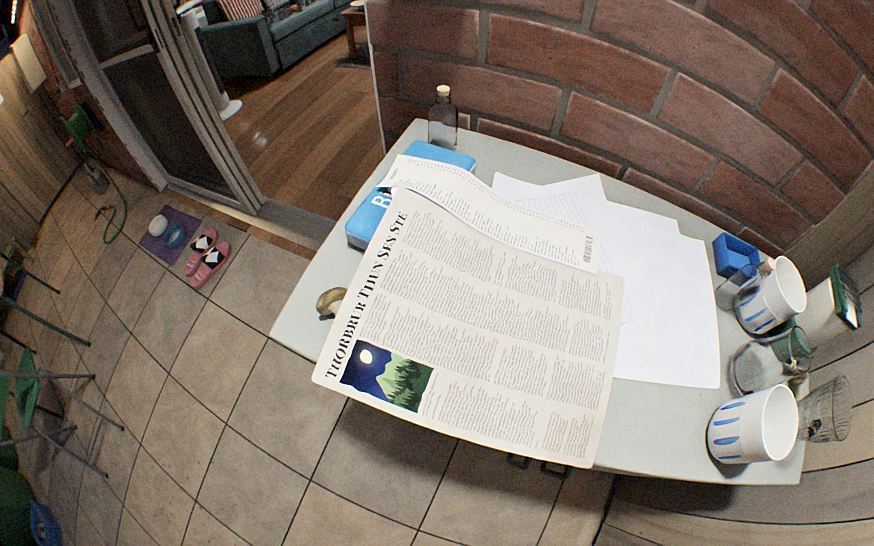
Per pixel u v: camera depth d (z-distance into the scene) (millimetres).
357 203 393
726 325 320
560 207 395
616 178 453
